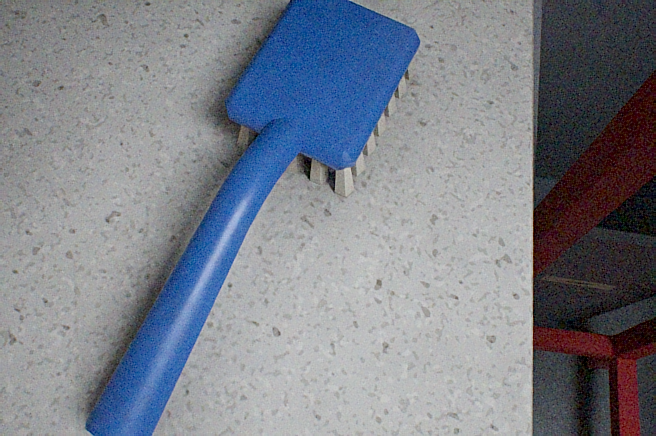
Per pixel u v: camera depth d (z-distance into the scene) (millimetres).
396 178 287
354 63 268
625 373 1019
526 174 291
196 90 300
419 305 267
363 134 260
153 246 272
